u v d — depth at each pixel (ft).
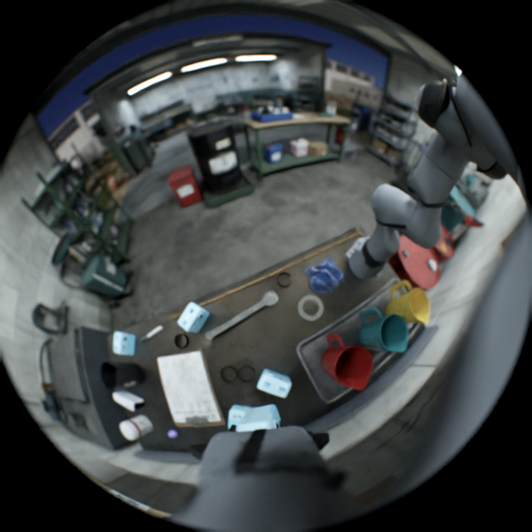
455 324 0.919
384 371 1.357
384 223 1.227
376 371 1.384
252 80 13.564
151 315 4.893
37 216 1.681
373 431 0.611
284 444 0.250
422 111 0.298
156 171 10.260
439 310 1.554
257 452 0.194
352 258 2.026
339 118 5.889
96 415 0.813
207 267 5.636
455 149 0.308
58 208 2.732
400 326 1.219
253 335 1.790
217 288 5.231
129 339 1.680
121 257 5.751
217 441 0.282
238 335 1.802
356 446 0.554
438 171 0.536
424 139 5.036
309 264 2.161
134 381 1.338
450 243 2.165
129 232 7.106
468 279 1.224
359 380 1.060
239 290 2.060
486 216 1.415
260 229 6.224
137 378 1.409
